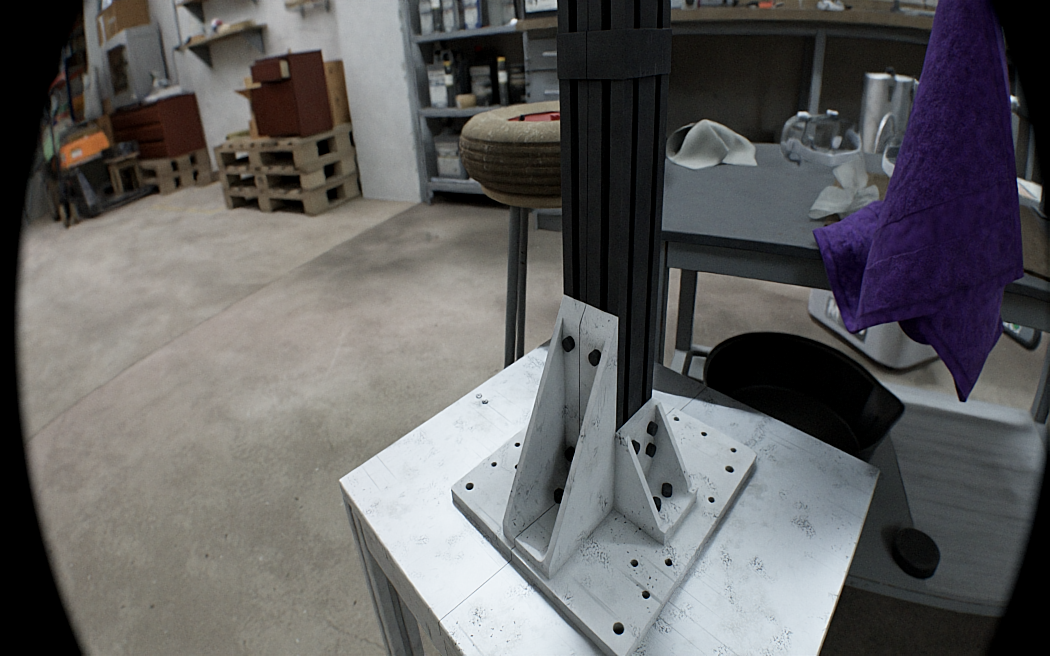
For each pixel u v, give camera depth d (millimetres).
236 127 4623
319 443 1332
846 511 419
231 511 1130
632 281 368
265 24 3941
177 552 1023
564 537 381
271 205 3490
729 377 1040
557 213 2635
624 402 415
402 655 576
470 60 3251
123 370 1724
